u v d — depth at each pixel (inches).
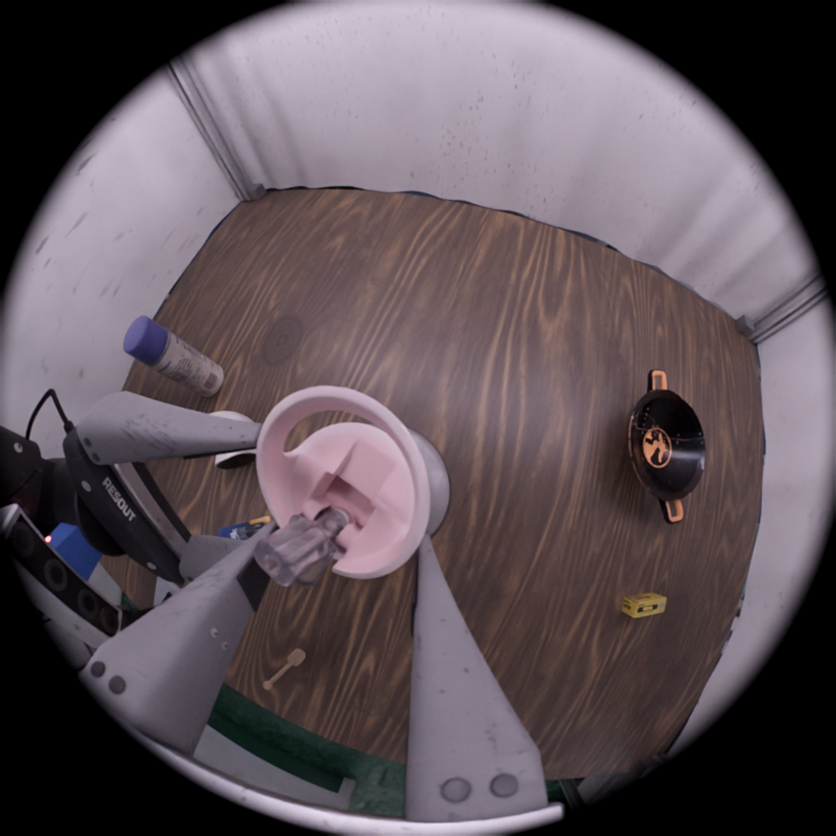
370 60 10.54
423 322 18.72
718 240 12.97
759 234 9.67
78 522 3.09
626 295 18.59
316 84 12.91
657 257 18.36
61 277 10.37
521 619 13.62
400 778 31.87
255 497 16.41
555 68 8.47
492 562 14.69
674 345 17.27
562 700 11.61
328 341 18.83
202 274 22.20
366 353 18.39
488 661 13.02
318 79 12.45
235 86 12.10
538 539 14.82
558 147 13.92
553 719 11.18
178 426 3.44
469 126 14.86
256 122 16.31
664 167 11.07
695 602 12.19
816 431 8.67
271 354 18.93
